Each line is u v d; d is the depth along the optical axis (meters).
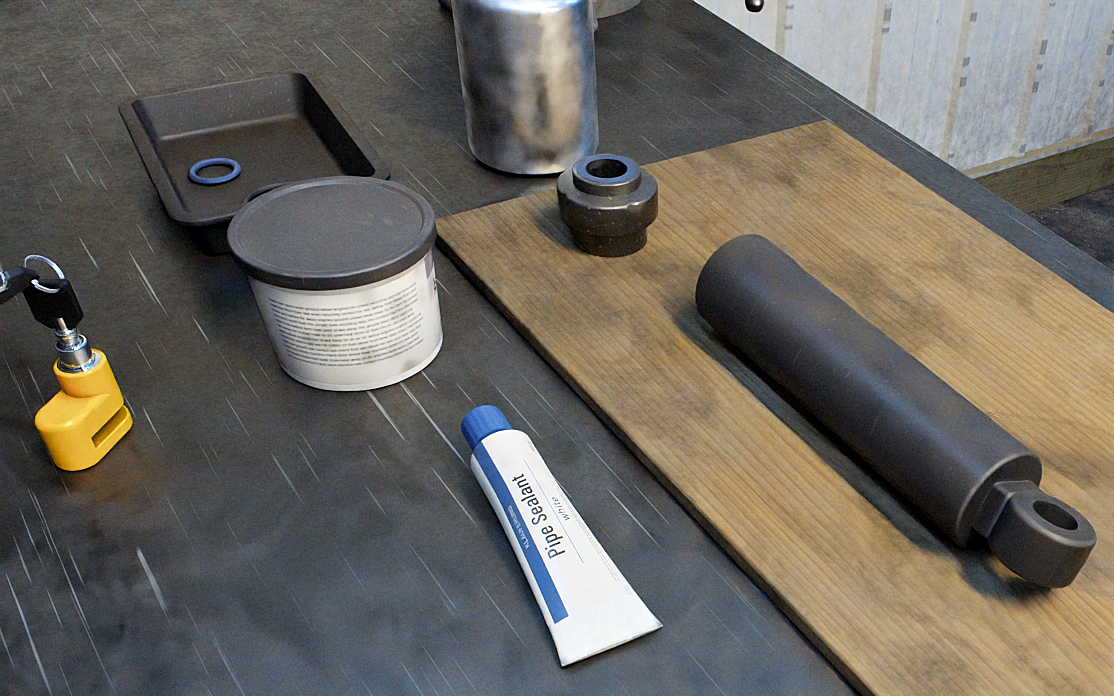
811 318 0.628
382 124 0.872
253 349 0.667
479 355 0.687
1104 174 2.858
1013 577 0.590
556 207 0.791
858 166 0.880
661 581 0.577
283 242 0.609
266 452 0.609
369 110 0.886
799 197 0.837
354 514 0.585
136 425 0.612
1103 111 2.737
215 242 0.718
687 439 0.636
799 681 0.543
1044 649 0.558
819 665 0.551
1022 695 0.536
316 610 0.539
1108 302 0.807
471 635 0.539
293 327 0.617
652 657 0.543
